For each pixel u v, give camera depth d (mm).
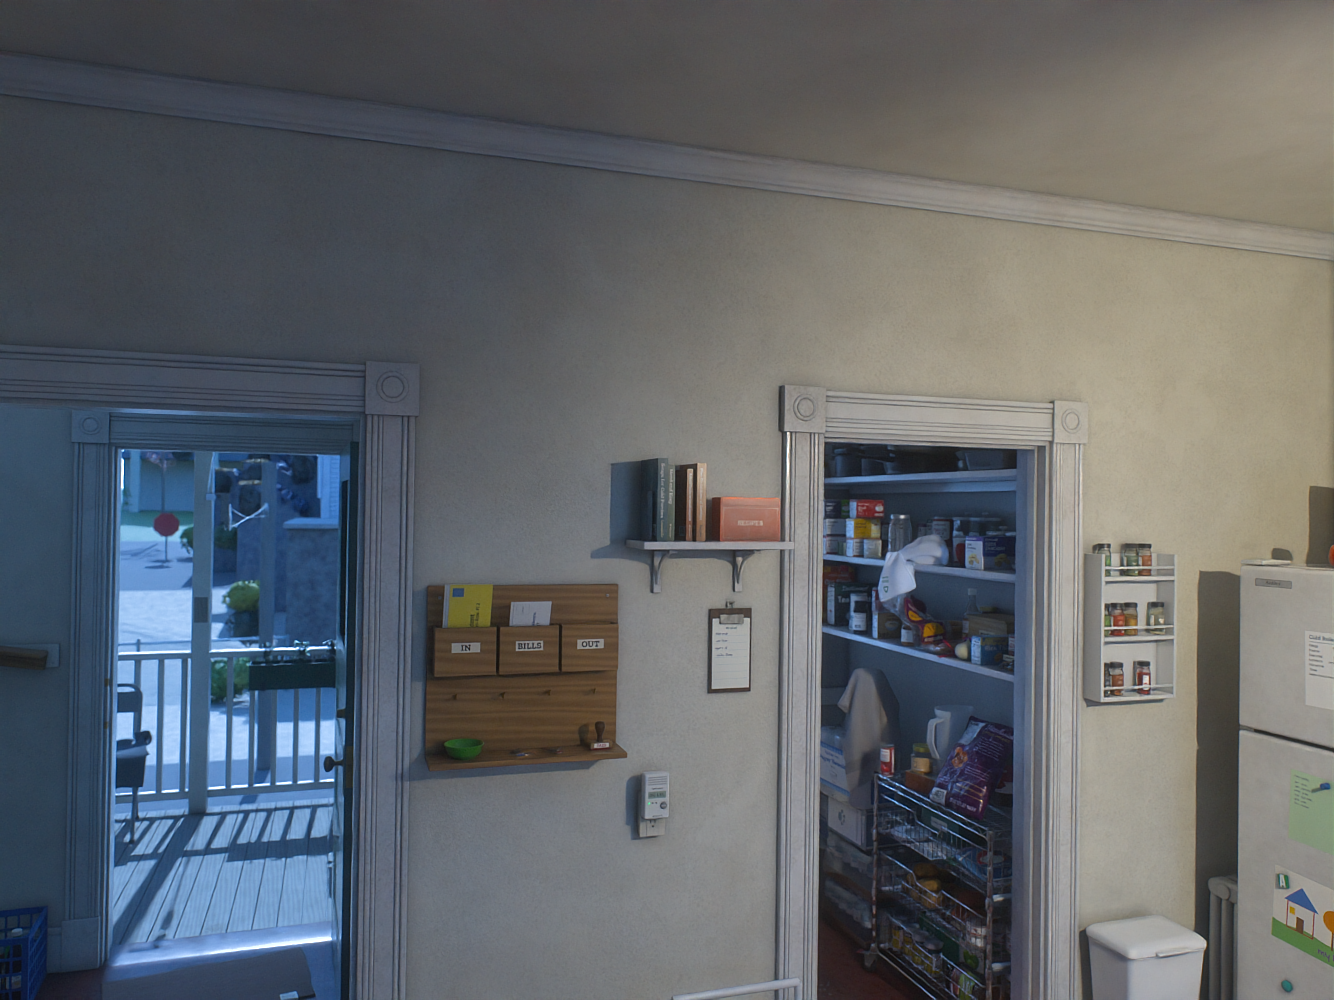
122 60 2225
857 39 2076
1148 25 1998
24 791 3859
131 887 4737
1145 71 2206
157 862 5068
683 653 2748
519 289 2609
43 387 2247
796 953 2836
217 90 2335
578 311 2658
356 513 3392
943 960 3824
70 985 3776
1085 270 3185
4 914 3798
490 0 1937
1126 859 3225
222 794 5939
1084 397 3181
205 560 5890
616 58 2180
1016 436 3076
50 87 2253
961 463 3702
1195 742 3318
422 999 2522
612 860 2681
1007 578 3303
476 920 2565
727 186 2796
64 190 2278
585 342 2664
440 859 2537
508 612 2581
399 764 2488
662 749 2727
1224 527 3362
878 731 4175
